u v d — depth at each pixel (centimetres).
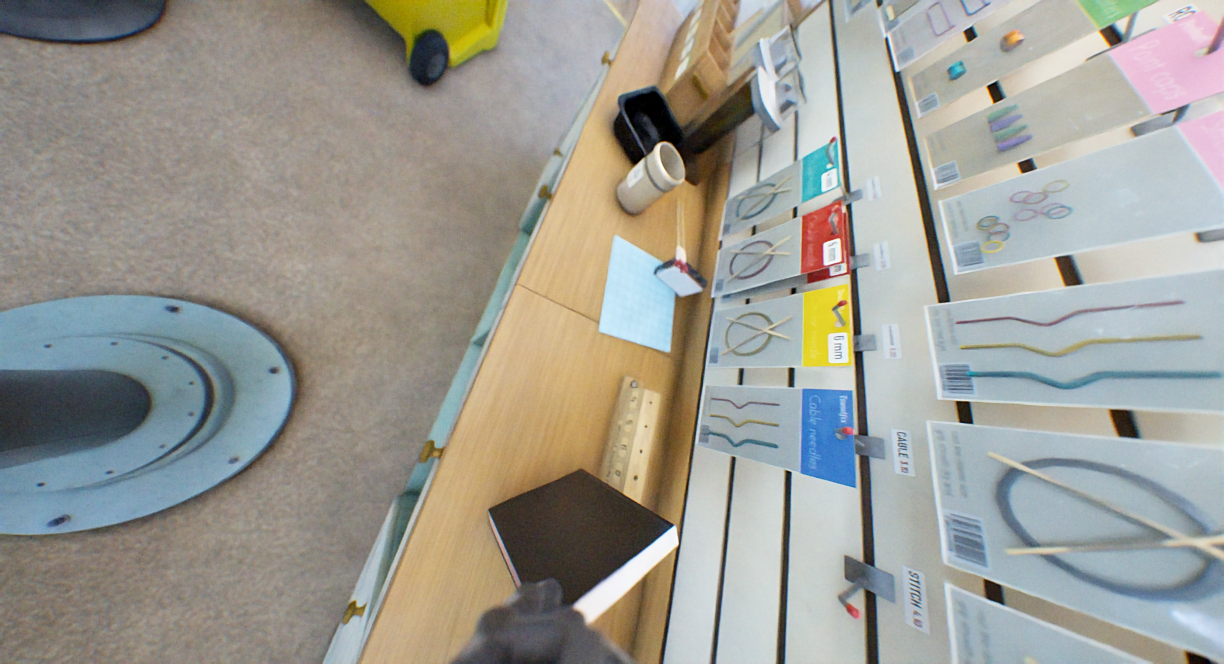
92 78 61.6
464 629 31.3
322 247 85.0
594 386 46.6
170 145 68.3
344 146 91.0
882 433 31.7
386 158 98.1
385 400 90.6
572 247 47.1
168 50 69.3
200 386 60.2
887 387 32.9
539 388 40.5
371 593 46.2
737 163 74.5
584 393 45.2
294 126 83.7
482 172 119.6
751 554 37.3
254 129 78.2
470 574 32.4
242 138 76.6
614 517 29.5
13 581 50.0
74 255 58.3
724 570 39.8
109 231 61.5
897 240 37.9
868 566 28.4
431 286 102.7
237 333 69.8
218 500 67.4
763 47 55.0
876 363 34.6
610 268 51.4
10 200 53.9
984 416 26.3
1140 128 24.8
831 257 35.8
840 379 37.1
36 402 38.4
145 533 60.3
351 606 44.3
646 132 63.8
